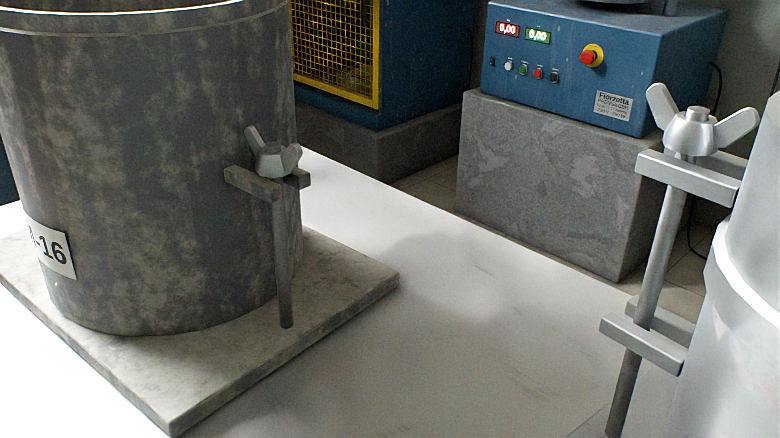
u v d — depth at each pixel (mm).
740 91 1911
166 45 293
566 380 359
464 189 2120
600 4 1813
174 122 310
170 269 347
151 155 314
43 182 326
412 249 475
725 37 1889
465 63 2489
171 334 367
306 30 2545
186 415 319
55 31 284
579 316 409
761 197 183
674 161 232
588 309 415
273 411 335
